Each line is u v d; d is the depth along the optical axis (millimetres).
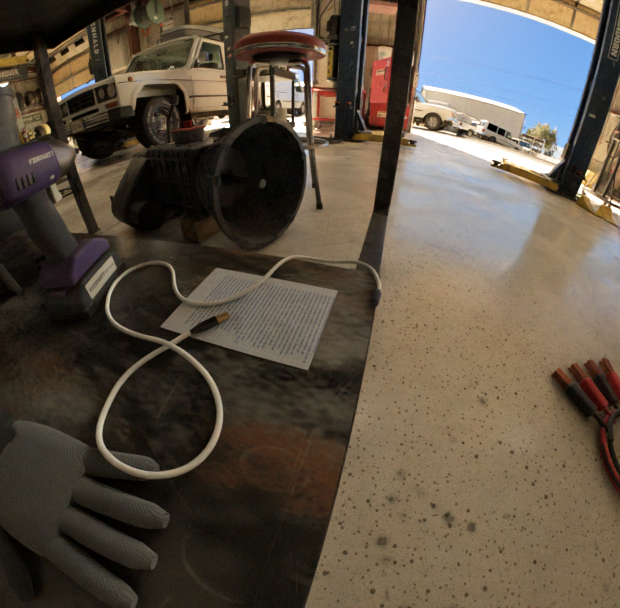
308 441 192
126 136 3532
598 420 360
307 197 1197
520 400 433
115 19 4475
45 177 190
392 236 915
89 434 175
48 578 85
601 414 387
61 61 5250
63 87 6059
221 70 3334
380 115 5006
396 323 586
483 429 395
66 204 1376
